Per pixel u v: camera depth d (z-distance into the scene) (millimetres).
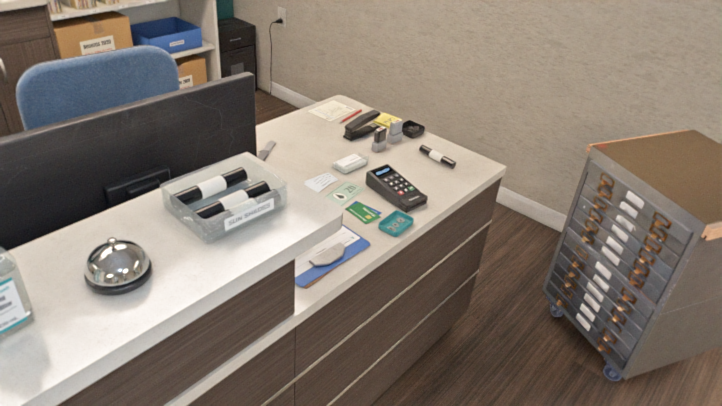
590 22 2288
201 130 1072
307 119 1910
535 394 1945
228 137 1129
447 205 1542
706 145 1906
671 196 1611
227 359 1050
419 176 1657
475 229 1792
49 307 695
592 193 1875
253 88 1119
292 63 3579
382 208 1506
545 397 1937
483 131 2833
